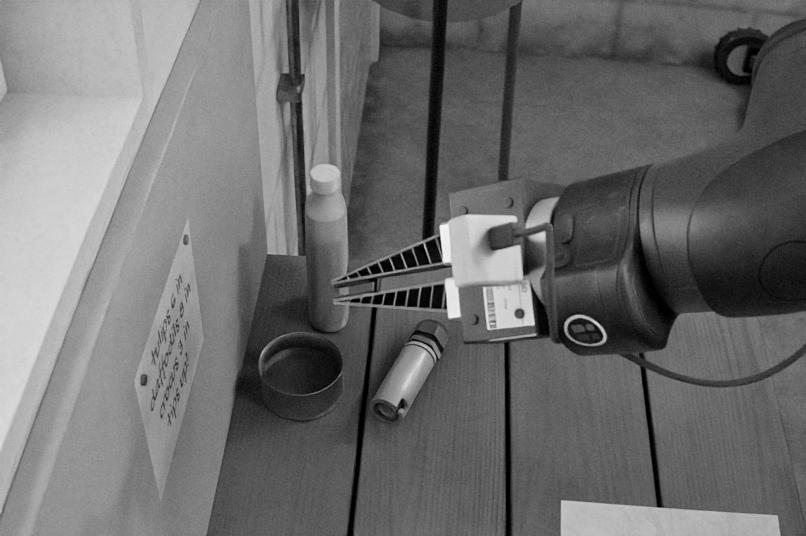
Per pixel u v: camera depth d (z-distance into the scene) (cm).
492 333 61.1
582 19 308.7
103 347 61.5
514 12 163.1
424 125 288.8
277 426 104.8
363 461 102.1
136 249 67.5
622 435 105.2
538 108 296.5
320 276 107.9
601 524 97.4
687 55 314.6
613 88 305.4
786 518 98.1
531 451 103.5
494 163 277.5
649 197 54.3
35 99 73.5
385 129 287.0
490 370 111.0
